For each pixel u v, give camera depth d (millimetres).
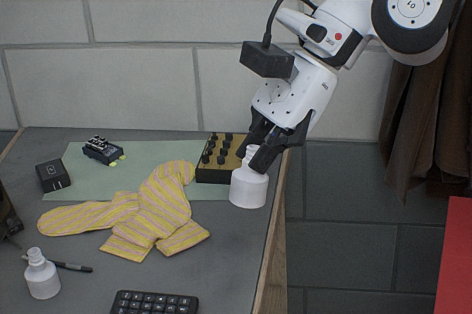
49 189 1380
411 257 1662
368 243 1659
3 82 1562
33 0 1429
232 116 1515
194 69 1467
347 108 1457
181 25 1409
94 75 1512
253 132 1012
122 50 1465
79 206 1337
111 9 1413
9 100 1589
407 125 1274
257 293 1120
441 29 832
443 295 1098
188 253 1211
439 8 824
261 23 1379
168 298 1101
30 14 1449
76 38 1467
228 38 1409
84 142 1533
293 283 1774
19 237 1274
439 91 1268
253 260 1186
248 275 1156
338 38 933
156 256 1209
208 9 1379
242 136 1439
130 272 1179
